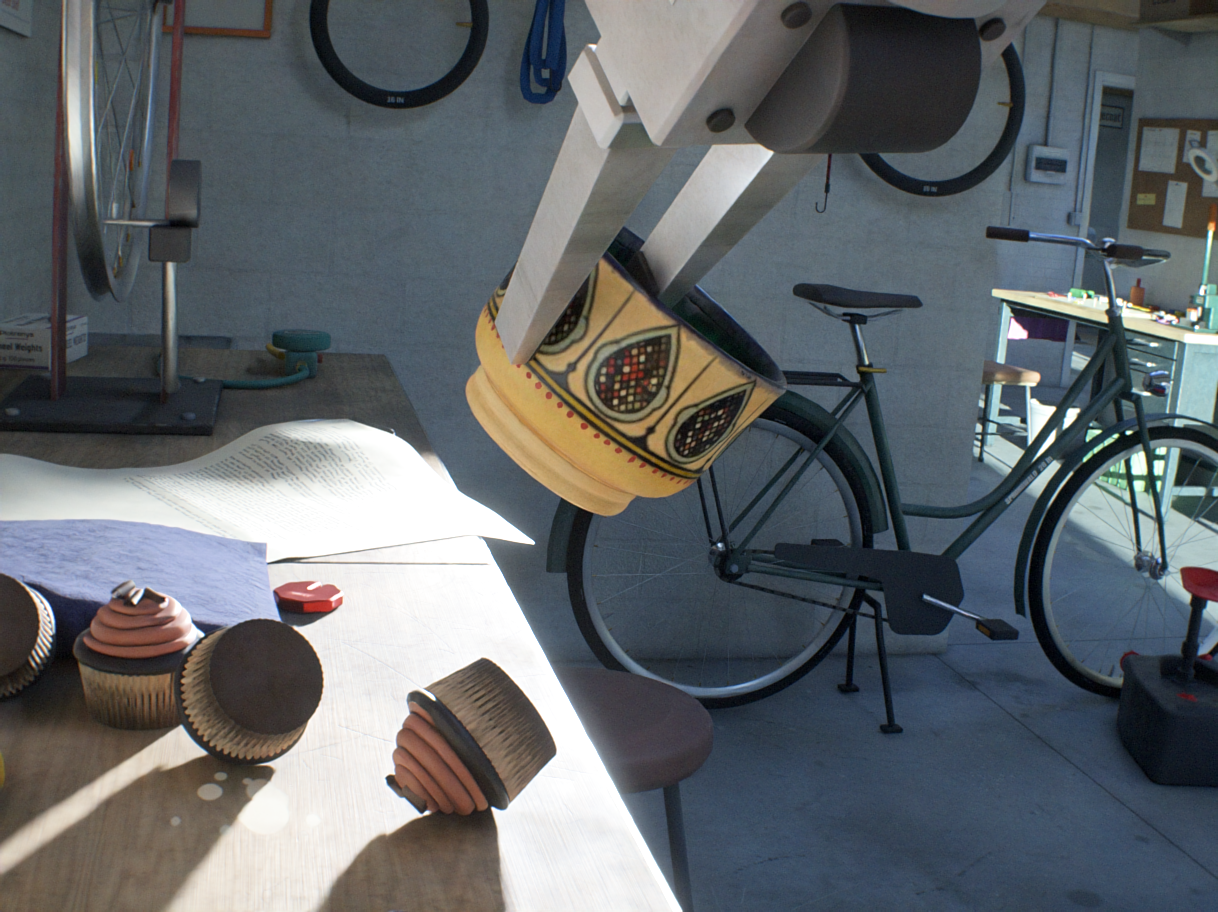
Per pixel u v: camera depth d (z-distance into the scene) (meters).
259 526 0.999
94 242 1.177
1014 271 8.793
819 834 2.534
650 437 0.394
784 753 2.894
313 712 0.604
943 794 2.737
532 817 0.591
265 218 2.951
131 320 2.930
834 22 0.258
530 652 0.793
